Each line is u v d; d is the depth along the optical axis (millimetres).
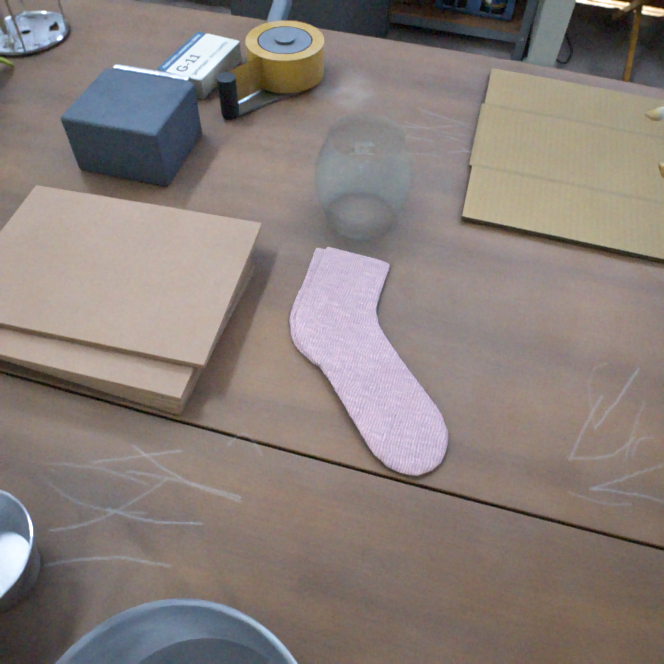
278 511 479
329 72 854
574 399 546
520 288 622
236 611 339
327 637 426
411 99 819
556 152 746
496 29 2428
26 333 542
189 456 505
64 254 590
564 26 2284
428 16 2463
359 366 554
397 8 2496
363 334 576
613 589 448
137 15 945
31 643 418
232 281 574
